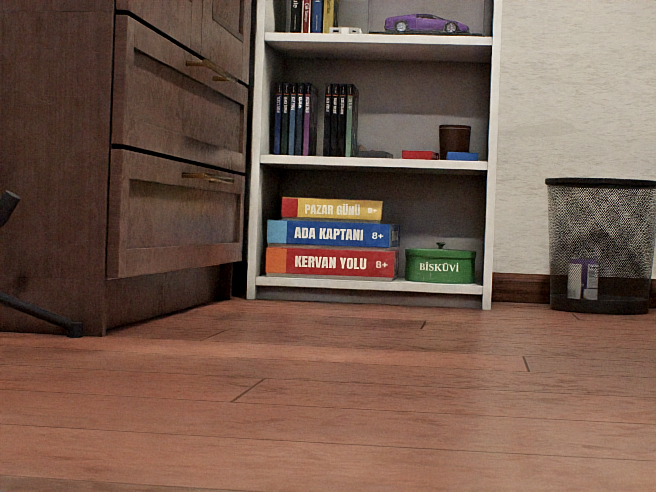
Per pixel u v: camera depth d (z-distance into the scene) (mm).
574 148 2991
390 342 1868
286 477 855
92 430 1011
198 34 2231
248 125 3081
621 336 2127
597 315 2646
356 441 1007
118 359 1517
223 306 2506
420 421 1122
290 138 2857
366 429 1068
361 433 1046
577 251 2708
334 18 2897
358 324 2181
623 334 2171
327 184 3033
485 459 948
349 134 2842
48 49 1794
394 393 1303
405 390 1330
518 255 3009
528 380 1457
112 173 1788
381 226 2745
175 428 1036
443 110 2999
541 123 2999
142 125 1886
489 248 2698
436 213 3004
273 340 1832
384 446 989
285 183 3045
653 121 2969
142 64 1901
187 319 2152
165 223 2081
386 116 3014
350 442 1001
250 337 1866
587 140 2987
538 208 3003
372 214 2771
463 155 2735
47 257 1798
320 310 2494
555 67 2993
